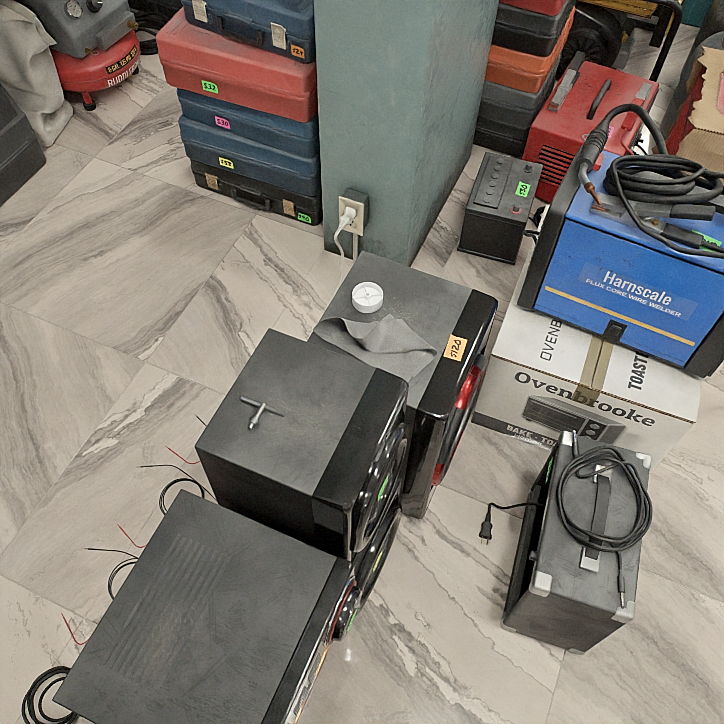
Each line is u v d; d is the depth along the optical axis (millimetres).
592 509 1284
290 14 1599
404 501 1541
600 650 1452
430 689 1406
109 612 1012
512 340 1503
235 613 1012
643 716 1385
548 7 1861
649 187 1218
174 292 1957
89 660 977
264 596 1026
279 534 1075
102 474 1651
